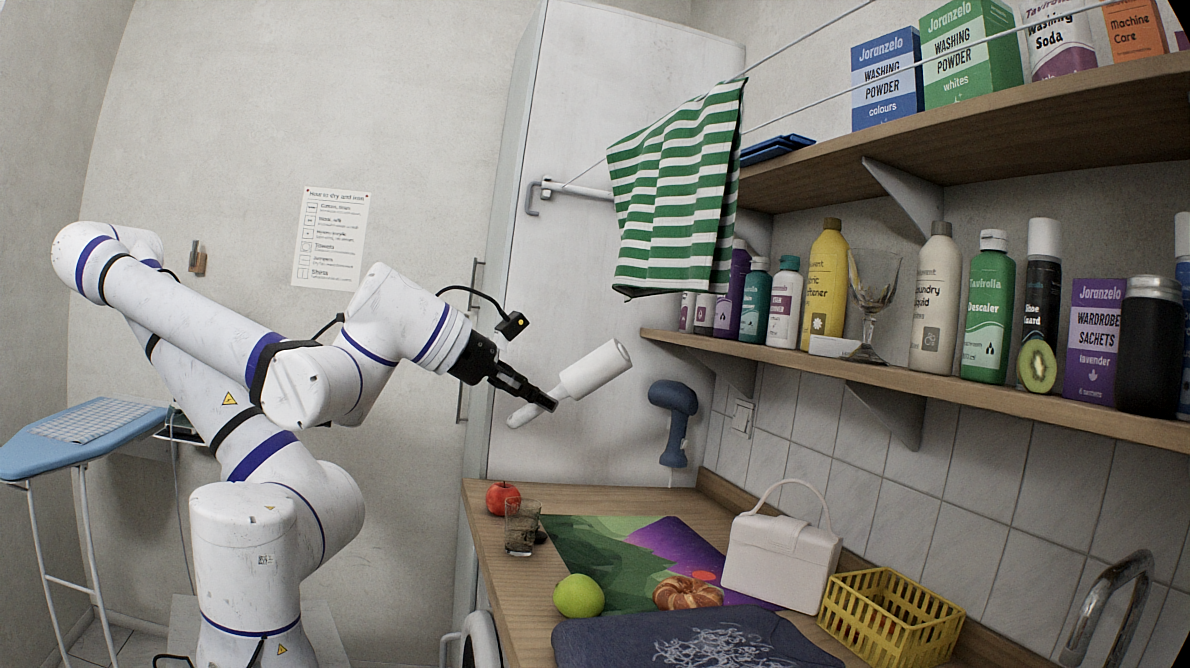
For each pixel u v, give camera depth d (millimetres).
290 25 1618
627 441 1538
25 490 823
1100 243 545
